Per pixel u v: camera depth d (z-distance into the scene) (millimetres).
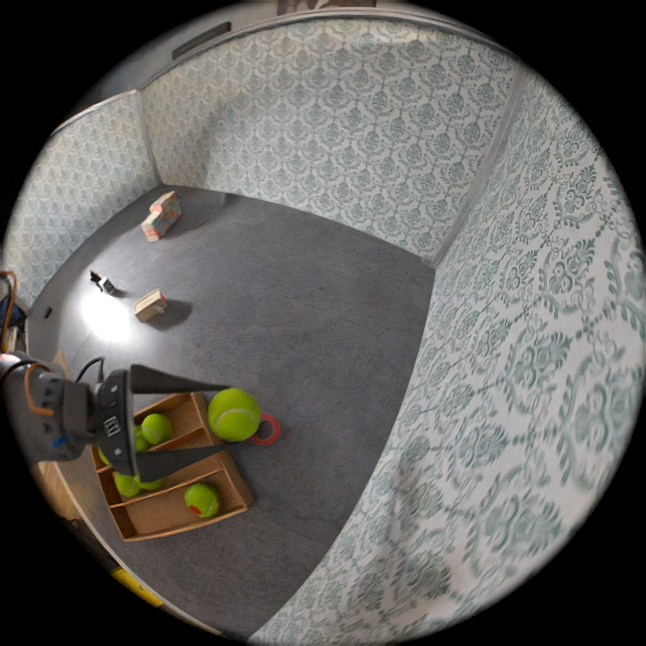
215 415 199
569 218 90
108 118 343
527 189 171
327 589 136
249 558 213
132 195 851
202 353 435
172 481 270
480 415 161
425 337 482
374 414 401
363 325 514
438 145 376
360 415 399
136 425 283
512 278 192
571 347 79
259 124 522
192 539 211
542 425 81
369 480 326
